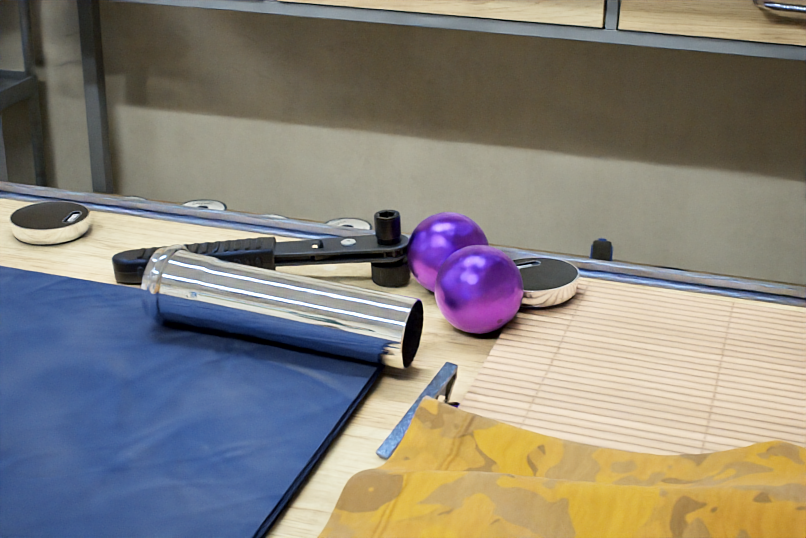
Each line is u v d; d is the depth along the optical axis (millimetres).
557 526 435
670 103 2233
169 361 566
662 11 1739
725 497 423
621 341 599
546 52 2264
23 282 641
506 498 442
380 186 2464
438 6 1831
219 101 2496
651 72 2222
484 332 603
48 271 672
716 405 545
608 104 2267
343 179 2481
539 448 495
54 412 524
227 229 730
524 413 536
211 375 555
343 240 659
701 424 530
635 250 2359
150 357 570
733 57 2170
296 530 464
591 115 2284
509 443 497
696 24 1733
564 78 2273
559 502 442
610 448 512
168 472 485
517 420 531
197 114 2522
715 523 420
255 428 515
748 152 2226
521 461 491
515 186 2381
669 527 427
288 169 2509
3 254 691
